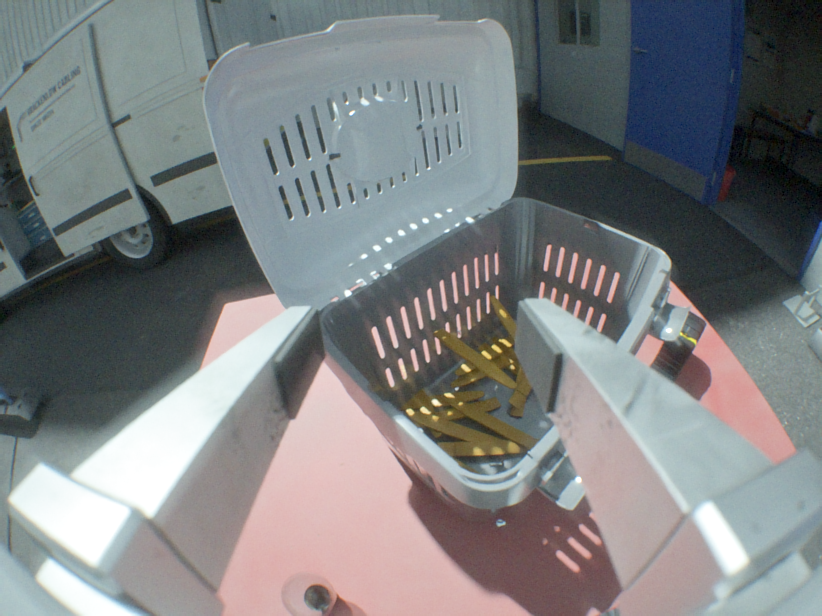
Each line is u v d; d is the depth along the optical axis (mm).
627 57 2232
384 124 285
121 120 1437
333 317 272
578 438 60
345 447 366
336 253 310
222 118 189
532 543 259
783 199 1963
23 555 510
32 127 1179
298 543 282
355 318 289
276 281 263
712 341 387
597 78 2798
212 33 1400
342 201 307
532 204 370
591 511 270
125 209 1775
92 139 1404
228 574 250
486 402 381
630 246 296
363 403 214
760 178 2331
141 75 1320
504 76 312
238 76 176
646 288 294
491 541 268
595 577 218
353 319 287
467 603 225
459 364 432
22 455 919
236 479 50
